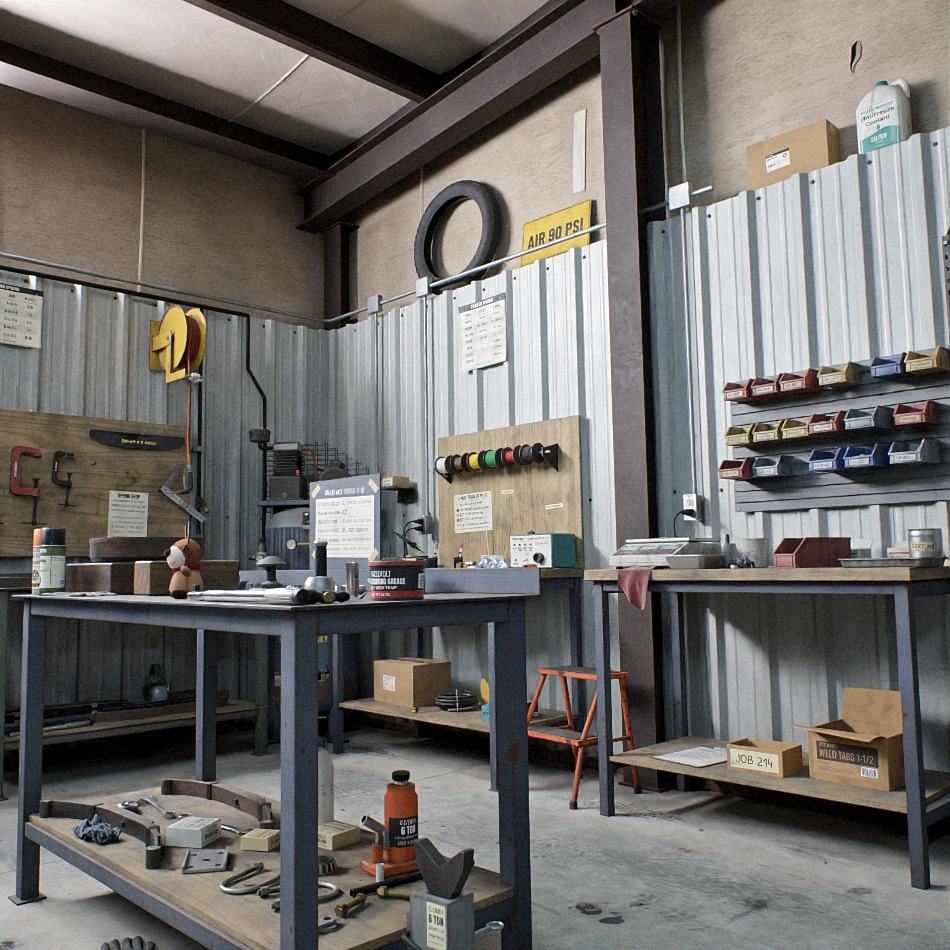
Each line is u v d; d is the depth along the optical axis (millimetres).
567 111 4683
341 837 2240
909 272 3253
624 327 3943
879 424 3127
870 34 3546
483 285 4864
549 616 4368
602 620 3401
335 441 5737
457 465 4684
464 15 4657
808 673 3439
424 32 4773
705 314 3839
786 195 3620
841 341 3422
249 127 5576
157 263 5259
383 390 5441
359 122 5560
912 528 3197
